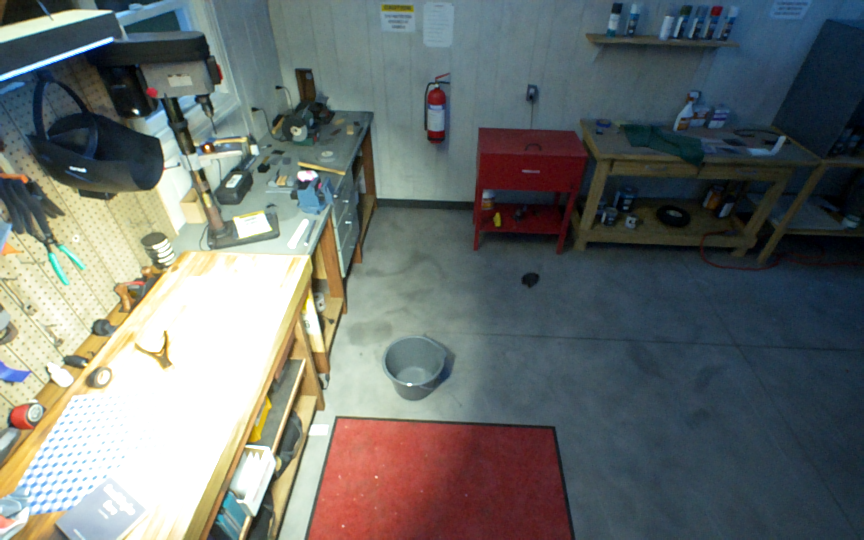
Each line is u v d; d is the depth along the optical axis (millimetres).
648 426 2331
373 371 2574
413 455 2174
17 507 1097
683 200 3785
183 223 2155
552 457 2181
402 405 2400
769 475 2138
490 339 2787
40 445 1234
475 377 2556
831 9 2870
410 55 3167
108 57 1445
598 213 3565
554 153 2949
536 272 3323
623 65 3147
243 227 2064
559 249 3472
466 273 3296
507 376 2566
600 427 2321
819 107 2930
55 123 1368
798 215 3398
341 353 2674
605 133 3170
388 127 3524
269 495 1782
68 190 1471
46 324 1411
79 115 1401
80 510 1086
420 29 3050
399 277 3244
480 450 2201
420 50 3139
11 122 1273
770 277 3334
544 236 3700
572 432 2295
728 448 2243
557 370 2607
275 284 1786
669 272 3356
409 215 3914
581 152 2970
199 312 1654
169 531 1071
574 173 3021
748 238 3371
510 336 2811
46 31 1021
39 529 1069
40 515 1093
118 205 1696
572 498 2034
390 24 3035
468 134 3534
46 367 1421
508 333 2831
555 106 3358
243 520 1473
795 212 3138
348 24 3049
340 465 2127
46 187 1391
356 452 2180
